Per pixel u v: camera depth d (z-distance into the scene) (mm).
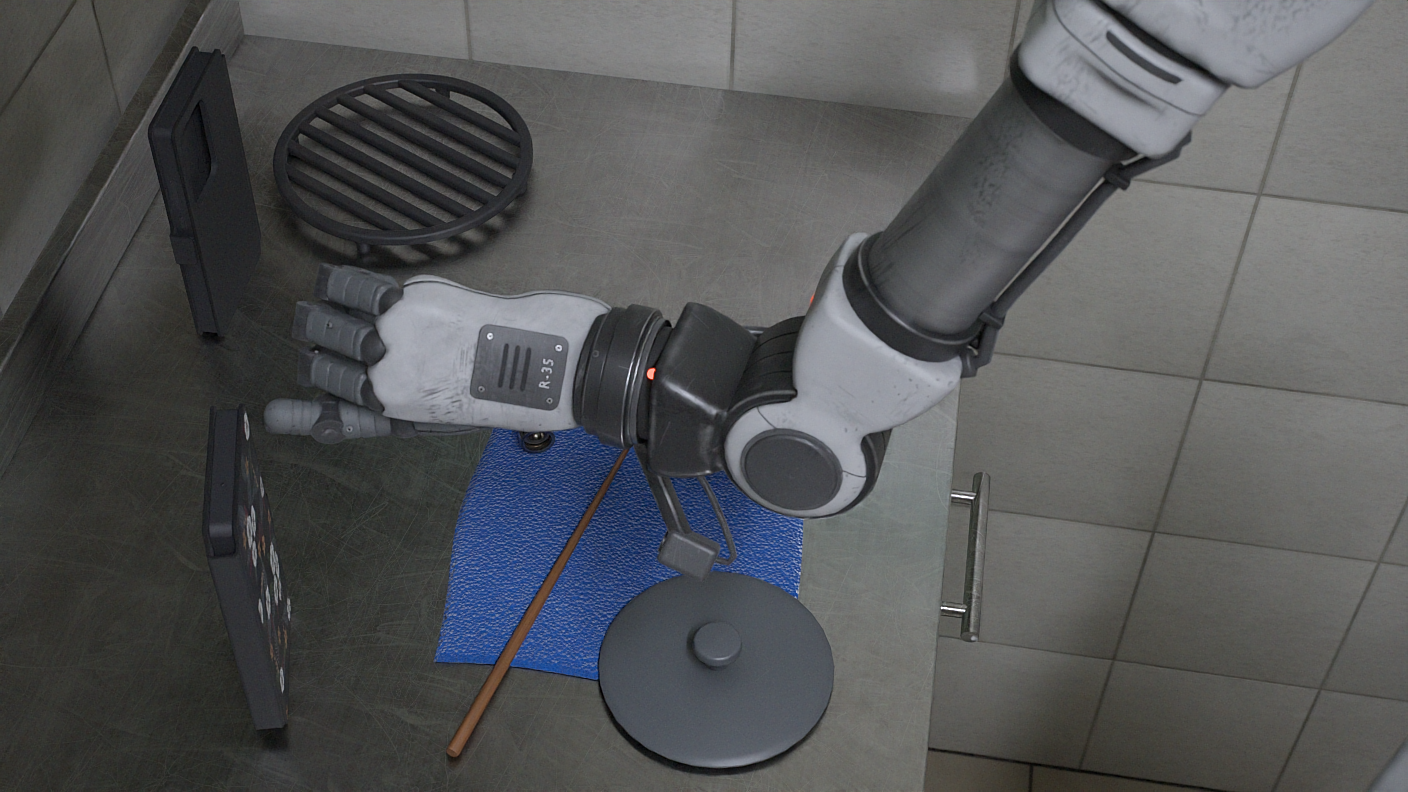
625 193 1308
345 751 997
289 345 1201
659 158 1334
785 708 1011
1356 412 1542
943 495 1126
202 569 1077
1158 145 676
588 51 1399
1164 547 1702
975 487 1271
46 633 1045
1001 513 1704
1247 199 1401
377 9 1402
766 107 1376
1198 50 644
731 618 1050
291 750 996
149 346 1198
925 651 1048
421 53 1426
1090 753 1957
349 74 1393
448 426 856
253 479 950
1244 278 1457
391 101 1345
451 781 986
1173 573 1726
